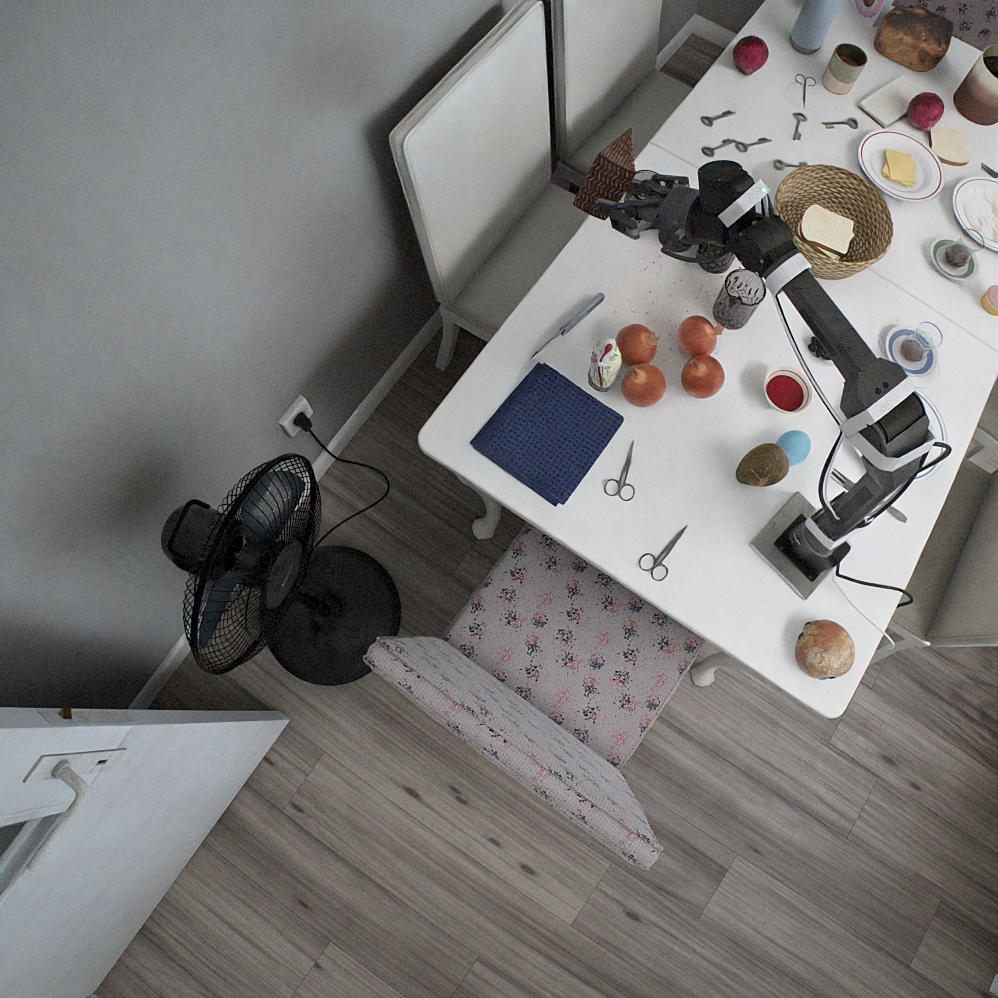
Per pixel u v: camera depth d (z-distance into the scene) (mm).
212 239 1105
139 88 813
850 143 1493
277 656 1879
